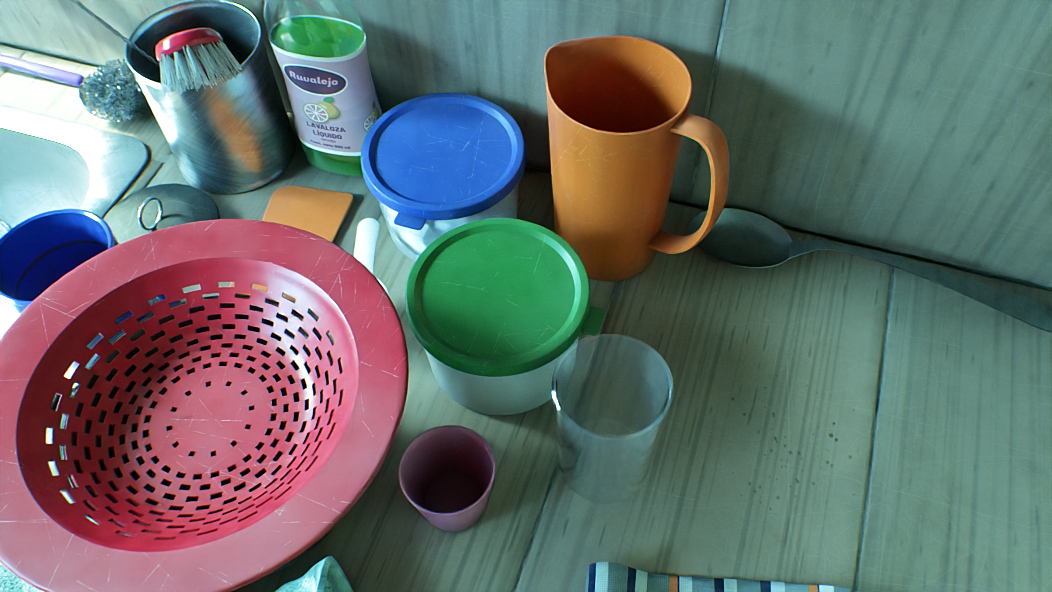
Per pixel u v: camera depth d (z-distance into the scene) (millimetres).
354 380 498
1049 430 620
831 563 567
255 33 714
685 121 566
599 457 609
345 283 531
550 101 575
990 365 651
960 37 548
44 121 794
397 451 612
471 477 596
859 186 668
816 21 570
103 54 825
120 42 803
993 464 606
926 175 640
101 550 439
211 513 485
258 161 733
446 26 669
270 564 432
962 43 551
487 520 583
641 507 588
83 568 432
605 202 612
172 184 737
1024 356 655
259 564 432
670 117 632
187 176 748
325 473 462
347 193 743
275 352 545
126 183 751
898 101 598
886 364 652
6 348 504
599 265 675
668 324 672
